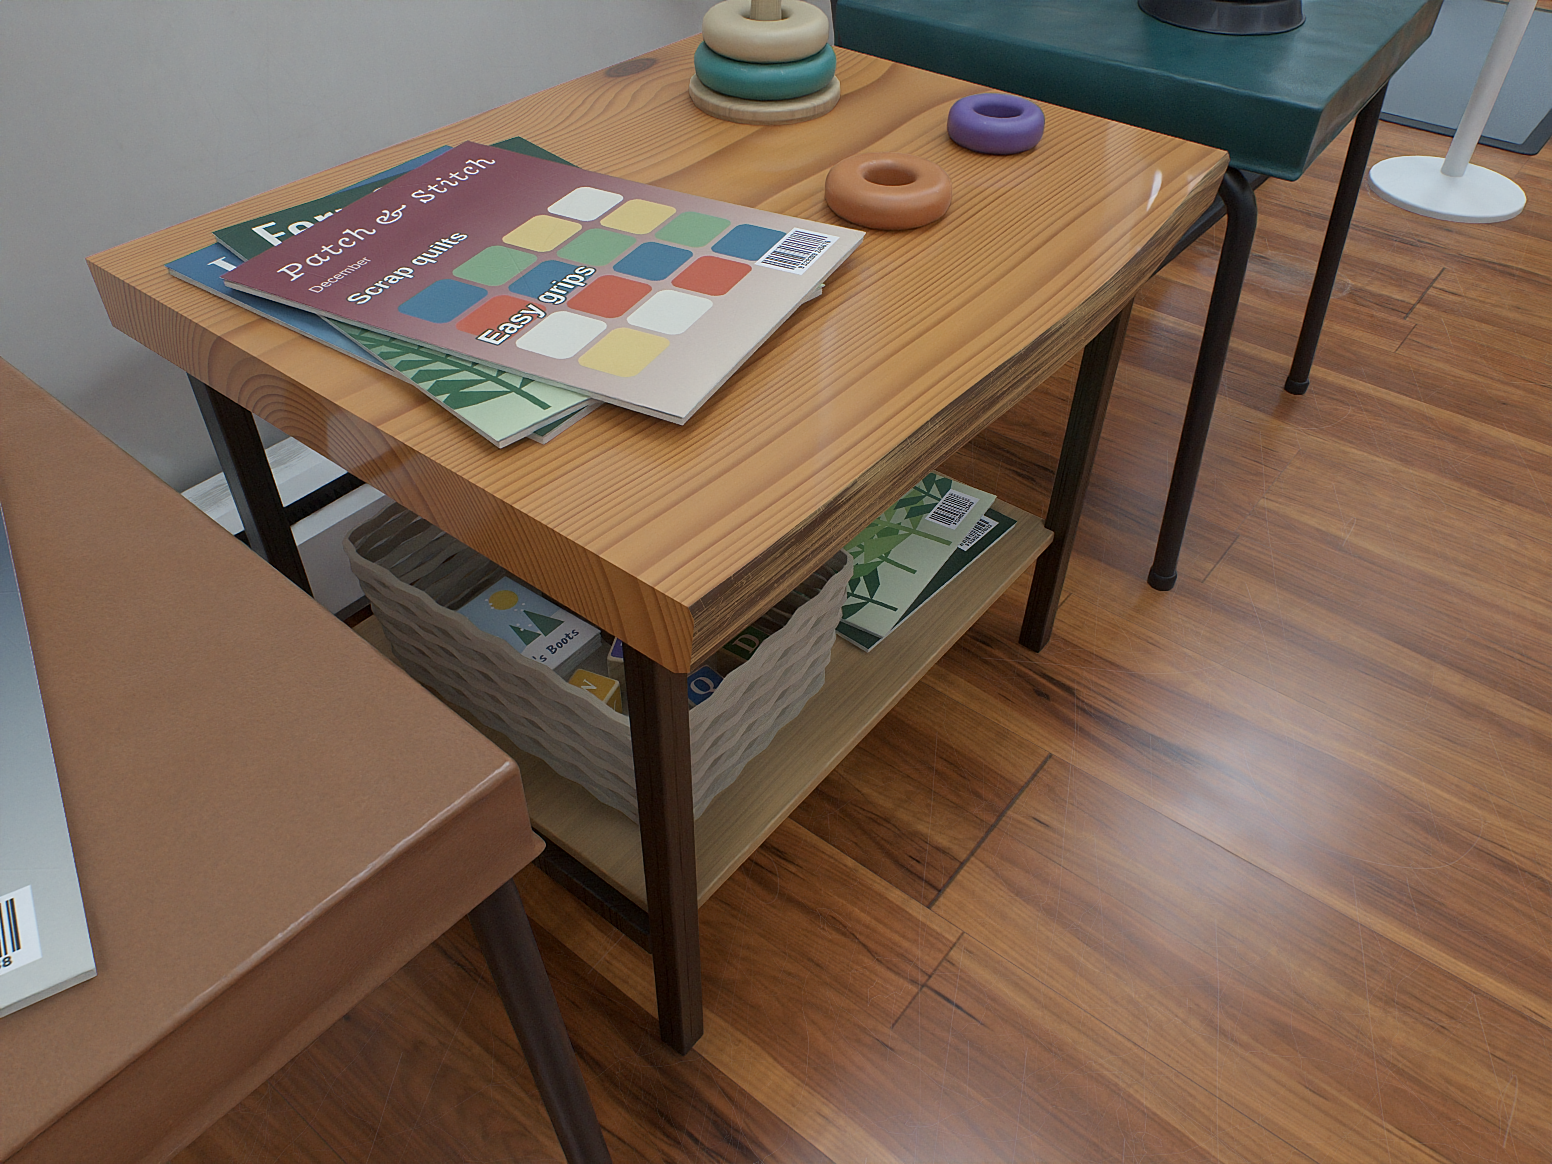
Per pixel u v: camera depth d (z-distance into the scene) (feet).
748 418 1.750
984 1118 2.479
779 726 2.659
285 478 3.101
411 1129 2.443
